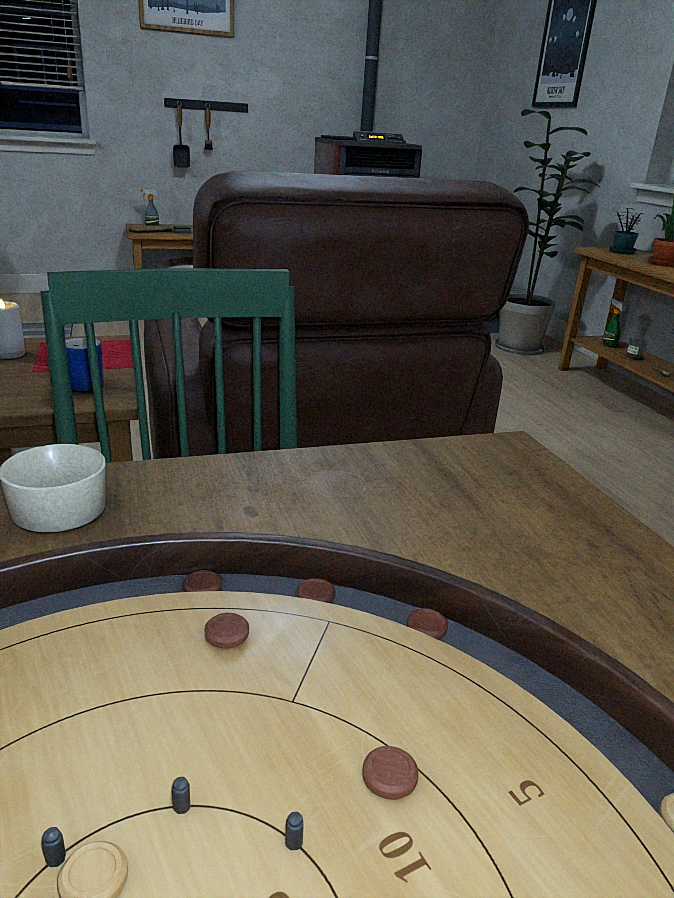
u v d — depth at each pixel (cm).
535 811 37.9
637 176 337.5
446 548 65.7
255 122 430.7
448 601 54.3
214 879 33.5
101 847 33.6
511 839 36.3
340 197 128.3
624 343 343.6
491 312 154.0
